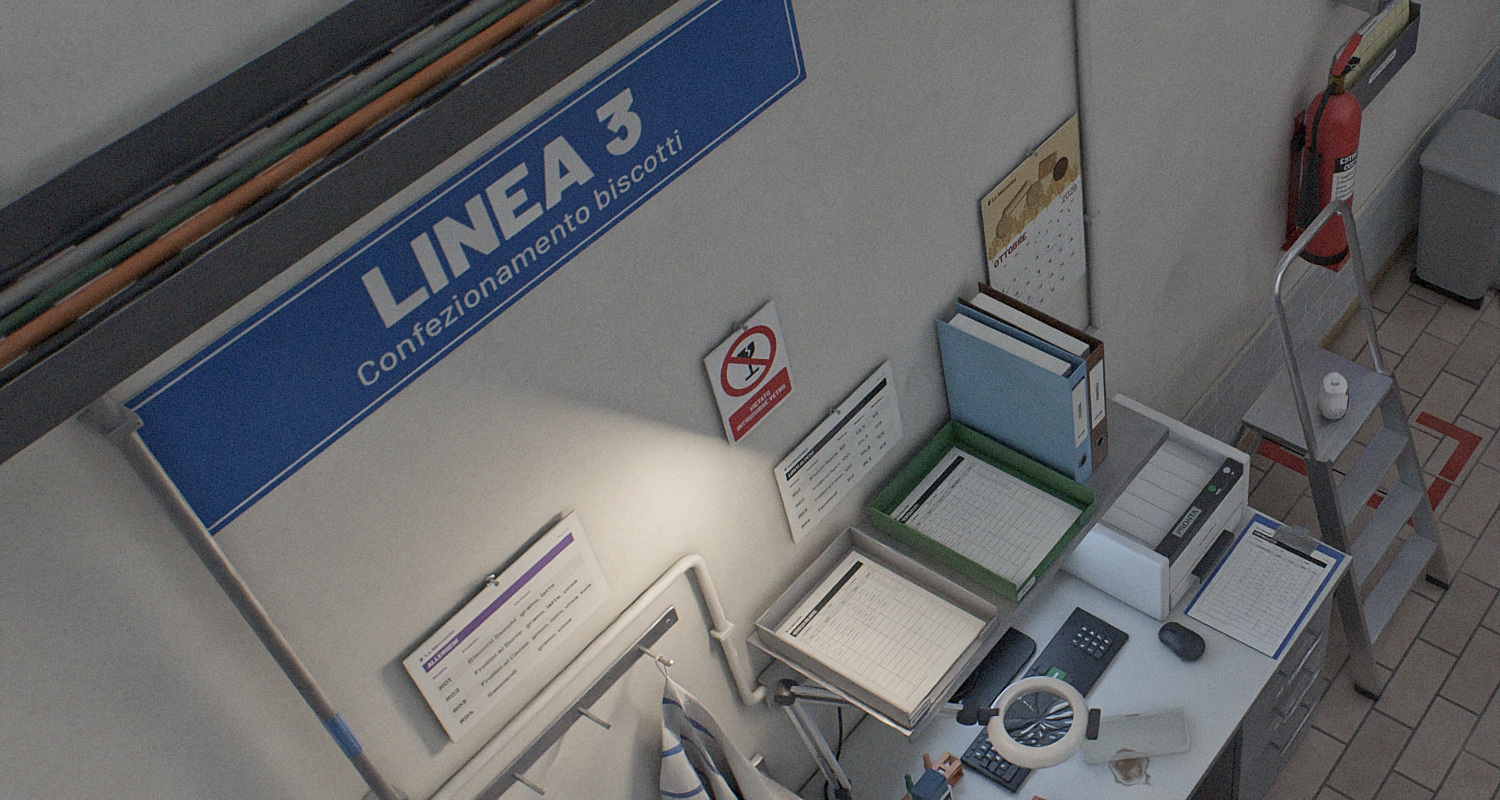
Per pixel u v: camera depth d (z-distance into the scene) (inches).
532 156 78.31
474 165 75.48
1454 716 167.72
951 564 116.67
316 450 74.26
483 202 76.84
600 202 83.50
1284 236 173.74
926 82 104.55
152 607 70.20
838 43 95.19
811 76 94.27
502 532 87.29
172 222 58.18
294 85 63.68
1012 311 117.89
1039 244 125.65
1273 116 157.47
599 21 65.36
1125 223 138.54
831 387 109.38
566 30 64.07
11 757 67.24
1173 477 141.95
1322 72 163.97
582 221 82.94
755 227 95.43
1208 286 160.72
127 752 72.12
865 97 99.57
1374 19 169.28
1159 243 146.33
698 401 97.44
